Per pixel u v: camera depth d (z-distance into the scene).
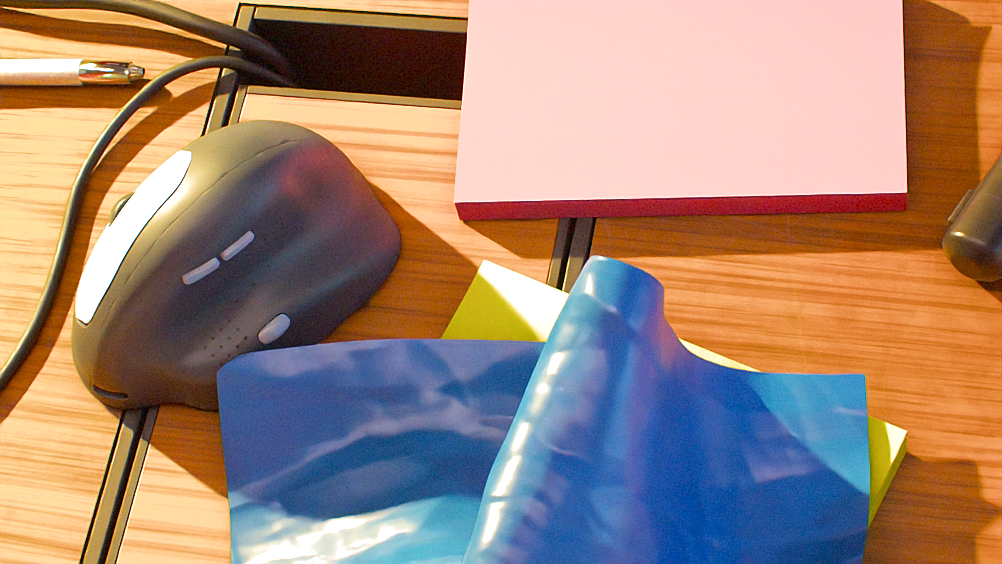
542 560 0.565
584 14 0.707
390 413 0.648
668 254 0.675
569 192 0.678
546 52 0.703
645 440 0.583
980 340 0.647
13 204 0.718
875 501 0.620
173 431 0.671
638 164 0.679
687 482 0.609
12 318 0.698
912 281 0.659
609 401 0.574
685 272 0.672
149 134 0.724
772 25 0.696
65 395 0.682
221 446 0.666
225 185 0.634
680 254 0.675
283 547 0.640
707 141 0.680
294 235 0.661
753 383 0.635
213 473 0.662
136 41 0.742
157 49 0.739
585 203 0.678
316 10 0.739
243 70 0.728
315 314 0.665
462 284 0.680
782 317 0.660
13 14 0.755
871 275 0.662
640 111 0.688
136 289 0.637
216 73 0.731
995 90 0.686
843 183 0.666
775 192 0.668
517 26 0.709
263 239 0.649
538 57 0.703
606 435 0.574
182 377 0.656
